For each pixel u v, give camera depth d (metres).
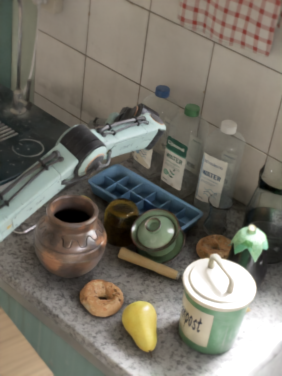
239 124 1.777
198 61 1.792
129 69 1.959
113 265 1.627
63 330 1.529
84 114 2.149
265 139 1.741
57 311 1.499
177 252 1.644
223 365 1.437
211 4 1.621
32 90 2.288
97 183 1.833
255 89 1.708
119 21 1.921
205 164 1.753
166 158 1.818
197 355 1.449
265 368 1.448
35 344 1.638
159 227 1.598
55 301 1.520
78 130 1.202
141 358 1.427
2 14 2.247
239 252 1.536
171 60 1.849
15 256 1.613
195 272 1.426
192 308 1.407
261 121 1.730
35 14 2.149
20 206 1.145
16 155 1.772
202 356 1.449
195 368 1.423
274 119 1.703
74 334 1.475
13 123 1.882
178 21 1.682
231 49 1.715
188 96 1.854
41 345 1.622
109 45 1.977
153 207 1.774
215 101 1.802
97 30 1.987
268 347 1.483
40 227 1.526
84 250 1.500
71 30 2.057
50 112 2.252
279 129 1.704
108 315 1.496
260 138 1.750
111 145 1.258
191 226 1.749
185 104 1.871
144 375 1.395
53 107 2.234
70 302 1.523
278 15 1.520
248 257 1.530
